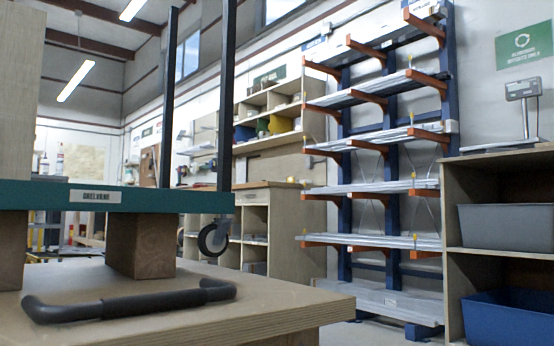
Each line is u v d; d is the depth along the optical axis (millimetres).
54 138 7653
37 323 478
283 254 3006
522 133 2188
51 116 7658
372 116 3045
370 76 3095
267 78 4214
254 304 606
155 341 457
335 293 702
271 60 4190
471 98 2436
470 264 1957
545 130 2100
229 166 913
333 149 3046
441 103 2476
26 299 521
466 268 1929
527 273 2097
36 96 1506
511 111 2244
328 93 3456
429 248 2104
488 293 1953
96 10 6331
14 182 642
